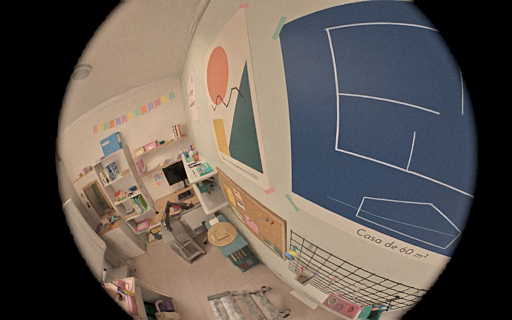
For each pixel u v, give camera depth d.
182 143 1.757
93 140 0.545
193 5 0.259
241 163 0.481
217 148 0.665
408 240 0.084
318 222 0.271
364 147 0.147
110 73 0.310
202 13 0.328
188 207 1.268
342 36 0.097
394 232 0.112
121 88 0.666
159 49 0.533
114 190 0.901
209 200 1.000
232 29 0.245
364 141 0.144
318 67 0.153
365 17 0.055
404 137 0.091
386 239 0.126
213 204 0.952
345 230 0.208
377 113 0.115
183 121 1.693
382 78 0.089
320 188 0.237
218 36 0.310
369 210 0.157
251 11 0.170
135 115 1.079
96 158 0.621
